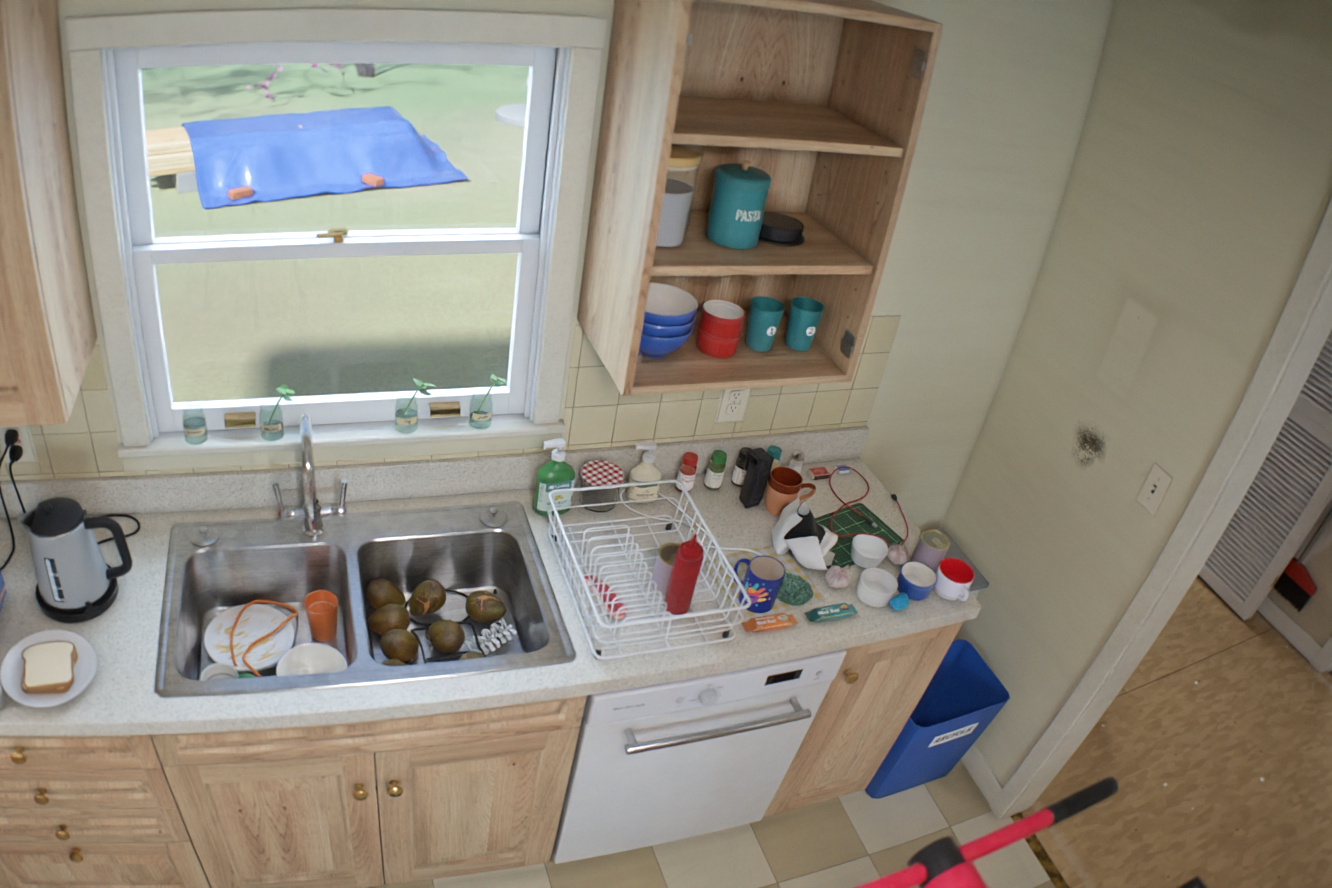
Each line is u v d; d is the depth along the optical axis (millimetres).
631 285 1612
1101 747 2517
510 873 2149
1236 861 2065
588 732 1768
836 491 2240
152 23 1418
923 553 1943
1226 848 2109
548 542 1995
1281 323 1451
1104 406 1998
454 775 1773
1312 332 1413
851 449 2355
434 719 1659
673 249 1650
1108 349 1978
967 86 1864
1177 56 1659
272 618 1911
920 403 2359
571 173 1758
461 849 1958
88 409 1792
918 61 1469
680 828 2121
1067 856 2154
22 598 1660
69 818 1615
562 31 1600
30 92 1244
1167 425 1791
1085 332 2055
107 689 1502
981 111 1907
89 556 1620
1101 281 1988
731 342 1796
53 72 1367
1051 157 2024
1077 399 2093
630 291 1619
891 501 2216
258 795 1679
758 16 1658
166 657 1589
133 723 1449
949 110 1888
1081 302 2064
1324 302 1373
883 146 1545
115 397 1780
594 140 1748
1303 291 1393
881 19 1396
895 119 1570
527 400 2064
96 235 1592
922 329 2217
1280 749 2434
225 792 1655
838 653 1837
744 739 1939
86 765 1528
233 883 1861
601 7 1606
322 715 1535
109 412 1808
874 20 1395
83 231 1596
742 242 1673
